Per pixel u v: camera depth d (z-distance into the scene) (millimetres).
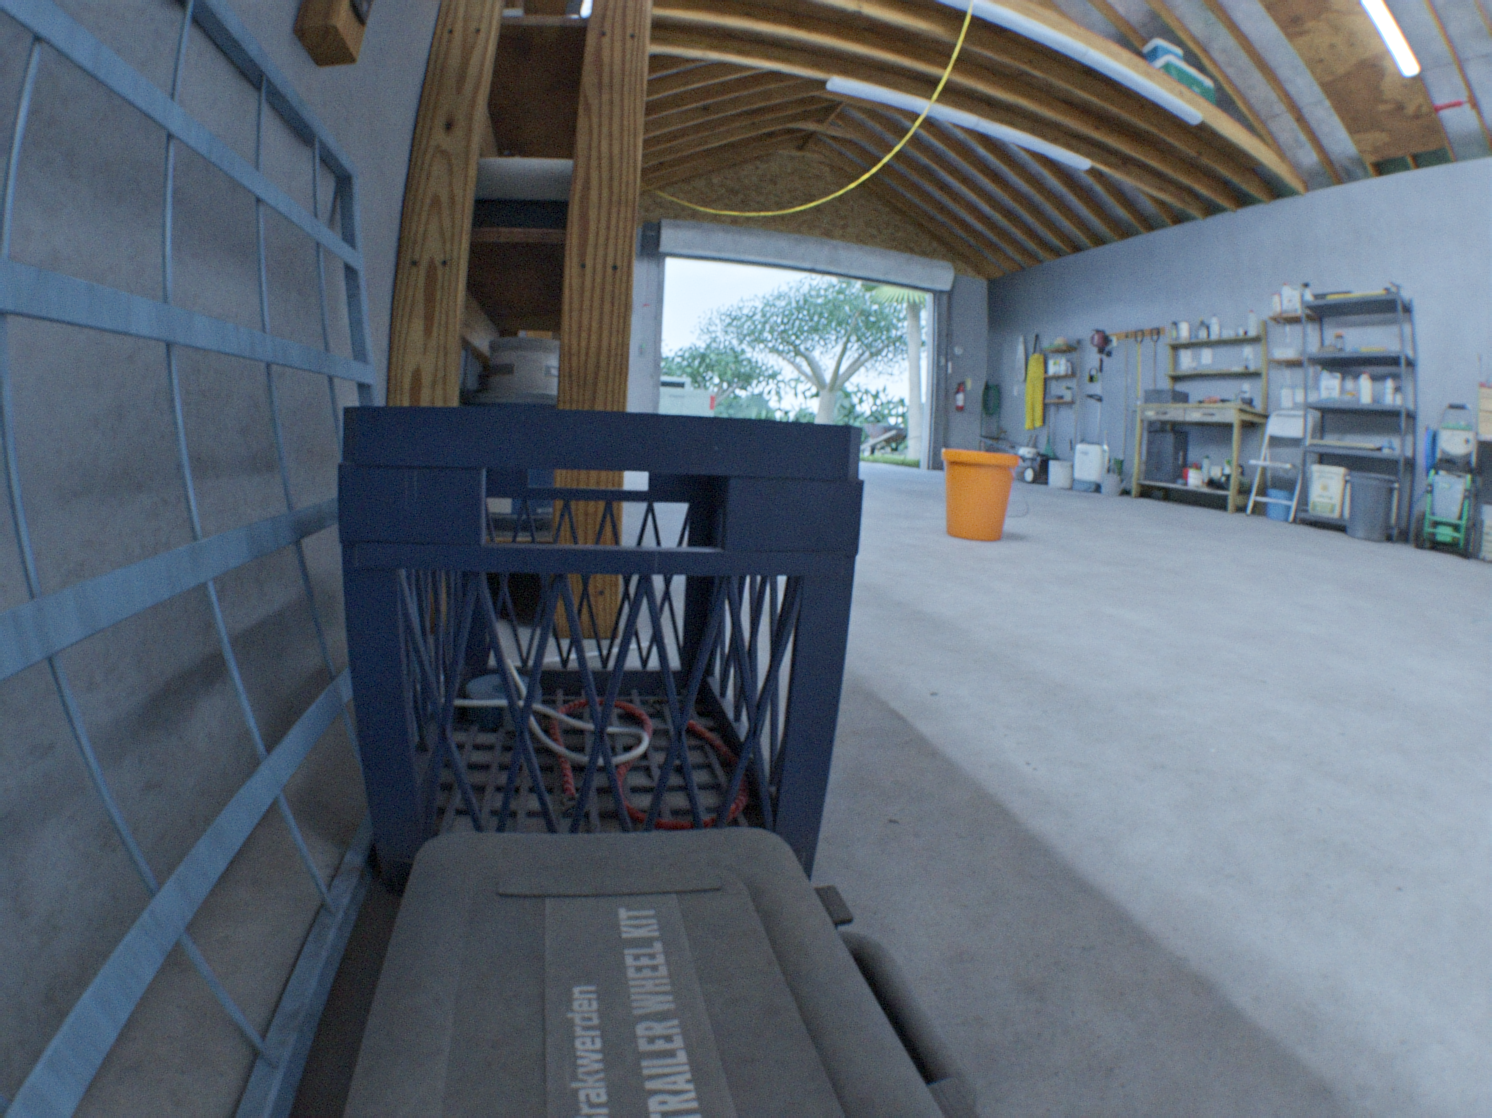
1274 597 1067
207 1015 178
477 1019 165
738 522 310
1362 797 296
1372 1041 90
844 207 7549
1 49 95
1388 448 2349
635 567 304
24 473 170
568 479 793
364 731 295
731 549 311
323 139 410
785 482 311
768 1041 164
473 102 708
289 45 333
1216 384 4333
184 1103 124
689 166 6985
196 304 303
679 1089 143
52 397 186
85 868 177
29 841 145
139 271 239
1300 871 249
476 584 296
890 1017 208
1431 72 1161
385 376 738
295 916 268
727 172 7267
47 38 99
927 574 1326
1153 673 681
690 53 3360
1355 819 274
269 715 419
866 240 7648
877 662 770
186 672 305
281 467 332
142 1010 162
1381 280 2416
